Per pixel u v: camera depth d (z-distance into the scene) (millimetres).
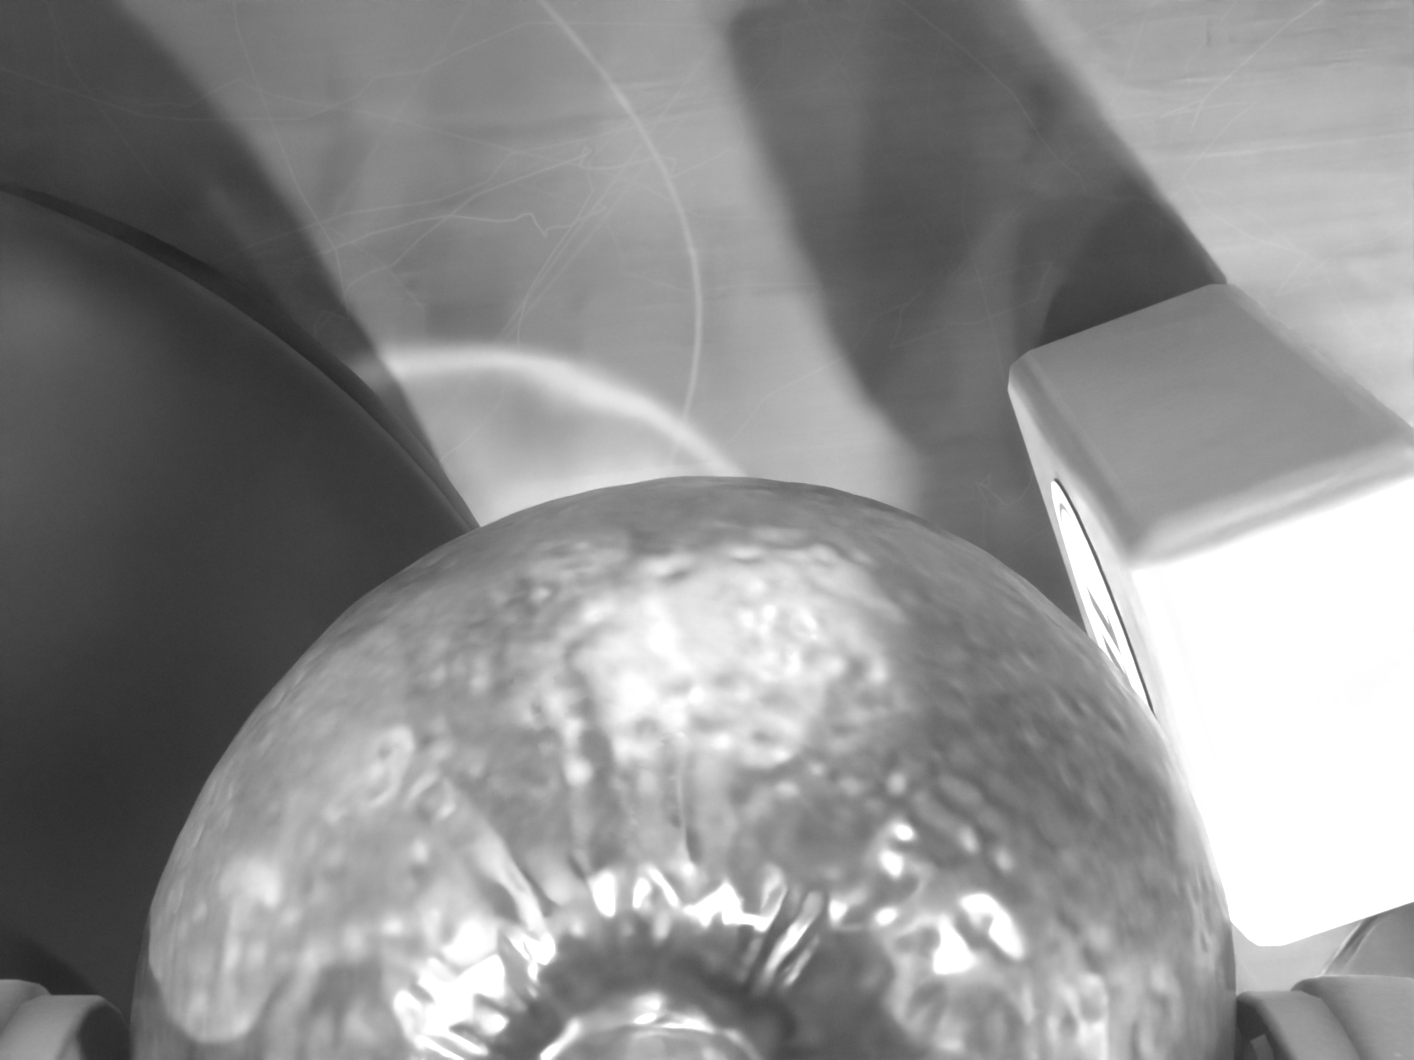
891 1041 67
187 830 87
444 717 76
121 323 177
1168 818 83
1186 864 83
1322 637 185
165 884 86
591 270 242
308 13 230
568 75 234
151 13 230
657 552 82
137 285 183
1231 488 184
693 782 71
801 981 67
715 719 73
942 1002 69
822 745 73
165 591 159
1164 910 80
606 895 68
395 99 234
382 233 240
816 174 239
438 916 70
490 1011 68
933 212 241
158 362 176
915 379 248
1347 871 195
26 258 177
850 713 74
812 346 246
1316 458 184
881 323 246
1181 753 193
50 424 162
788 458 251
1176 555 182
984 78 235
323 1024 71
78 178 236
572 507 90
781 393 248
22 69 231
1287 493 182
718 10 232
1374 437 183
